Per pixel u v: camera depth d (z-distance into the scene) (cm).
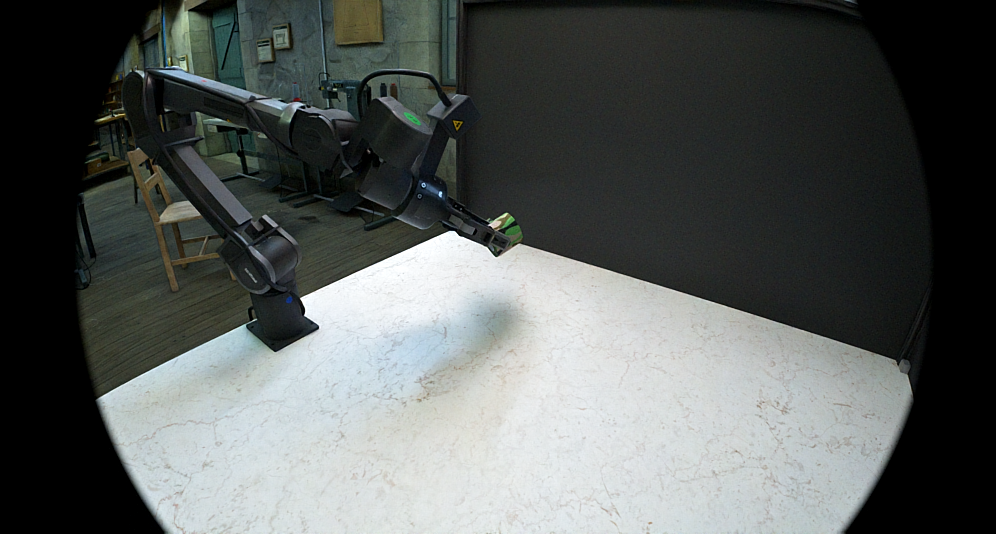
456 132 46.4
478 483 38.3
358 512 34.5
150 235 288.9
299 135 42.1
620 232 79.6
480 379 52.1
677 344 61.0
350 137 45.8
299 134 42.0
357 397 47.9
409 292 71.8
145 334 175.9
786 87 55.0
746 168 62.6
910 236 50.4
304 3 350.9
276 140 43.3
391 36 312.5
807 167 57.1
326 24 345.5
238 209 51.0
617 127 72.7
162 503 31.2
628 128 71.6
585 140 77.1
